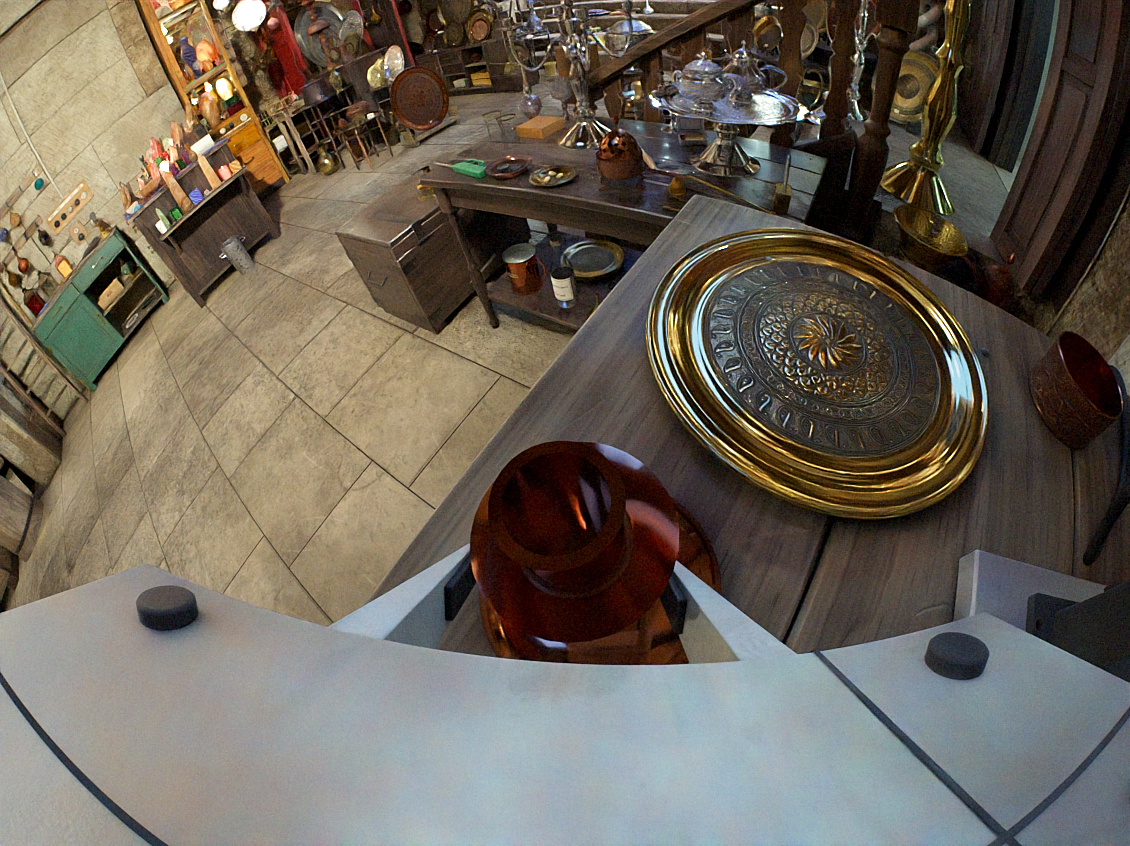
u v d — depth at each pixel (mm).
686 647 84
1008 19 571
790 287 247
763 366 215
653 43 870
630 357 234
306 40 2539
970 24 1138
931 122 753
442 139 2966
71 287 1635
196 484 1335
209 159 1796
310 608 1012
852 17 557
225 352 1809
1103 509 119
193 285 2084
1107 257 321
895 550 152
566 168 881
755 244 268
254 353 1740
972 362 188
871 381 199
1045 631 92
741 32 747
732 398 207
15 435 1267
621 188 806
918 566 145
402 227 1226
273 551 1130
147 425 1632
